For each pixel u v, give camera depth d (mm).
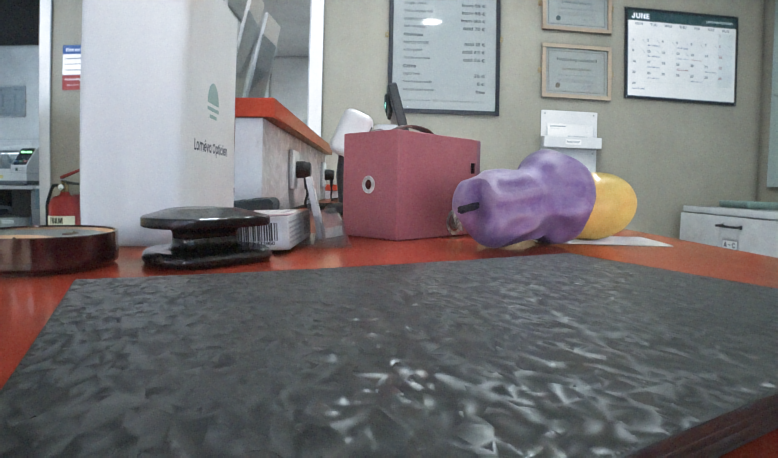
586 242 501
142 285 206
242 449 80
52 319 149
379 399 103
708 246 495
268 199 674
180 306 174
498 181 422
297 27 4860
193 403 97
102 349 125
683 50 2203
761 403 101
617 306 186
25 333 165
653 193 2267
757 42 2218
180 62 398
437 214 534
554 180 446
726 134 2251
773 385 107
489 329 156
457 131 2226
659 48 2200
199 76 444
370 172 513
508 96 2218
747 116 2246
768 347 135
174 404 96
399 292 209
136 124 399
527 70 2210
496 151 2237
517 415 96
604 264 294
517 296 204
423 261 365
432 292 210
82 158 397
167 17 393
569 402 101
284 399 101
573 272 264
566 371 119
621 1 2191
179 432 85
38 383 101
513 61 2206
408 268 269
